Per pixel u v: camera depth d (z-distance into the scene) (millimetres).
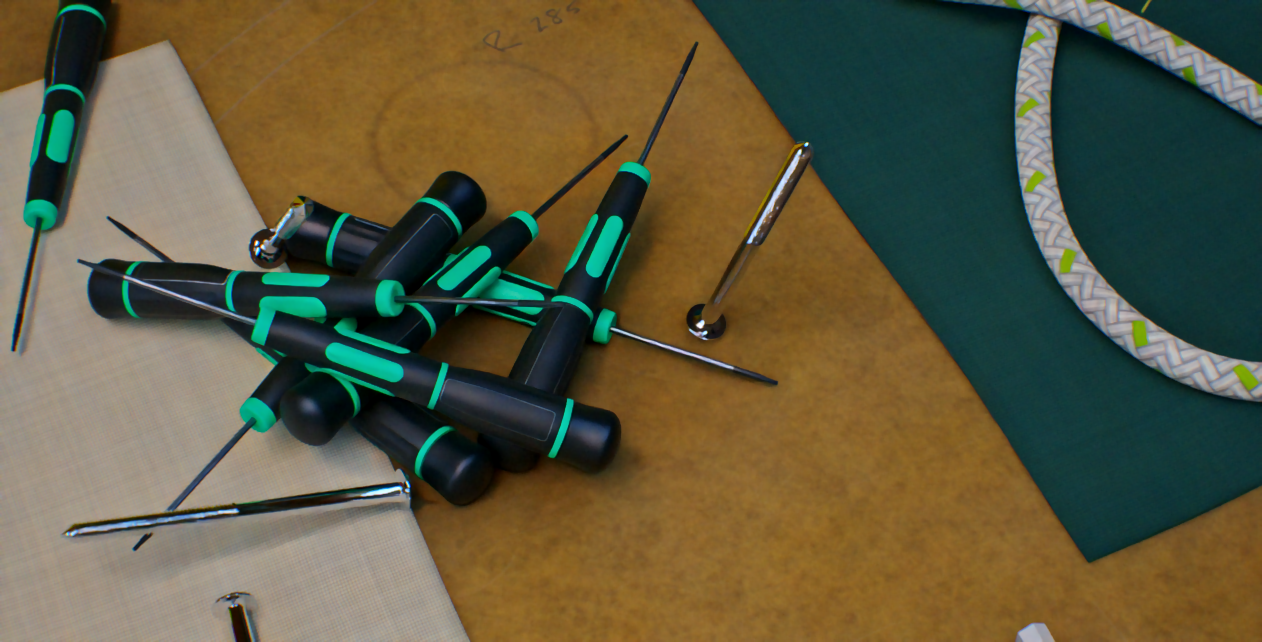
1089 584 598
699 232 677
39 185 665
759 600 593
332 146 696
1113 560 603
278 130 700
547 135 702
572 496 613
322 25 732
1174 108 716
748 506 612
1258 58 734
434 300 597
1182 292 666
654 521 608
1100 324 649
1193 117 714
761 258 671
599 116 708
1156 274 670
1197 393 641
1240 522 612
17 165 687
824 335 652
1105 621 591
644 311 656
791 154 577
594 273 633
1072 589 597
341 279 607
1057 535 608
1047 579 599
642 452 623
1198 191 693
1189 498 616
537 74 720
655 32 734
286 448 619
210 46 725
